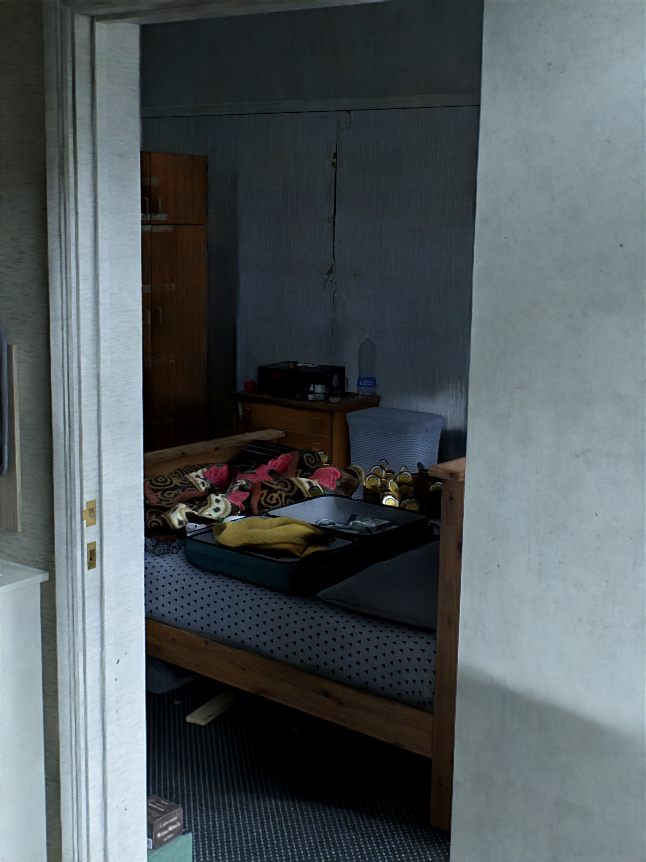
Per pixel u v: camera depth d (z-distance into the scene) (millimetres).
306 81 6457
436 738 3166
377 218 6321
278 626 3552
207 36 6796
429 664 3223
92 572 2450
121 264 2416
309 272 6618
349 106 6312
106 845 2572
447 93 5989
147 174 6195
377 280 6374
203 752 3622
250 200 6782
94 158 2315
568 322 1667
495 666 1834
